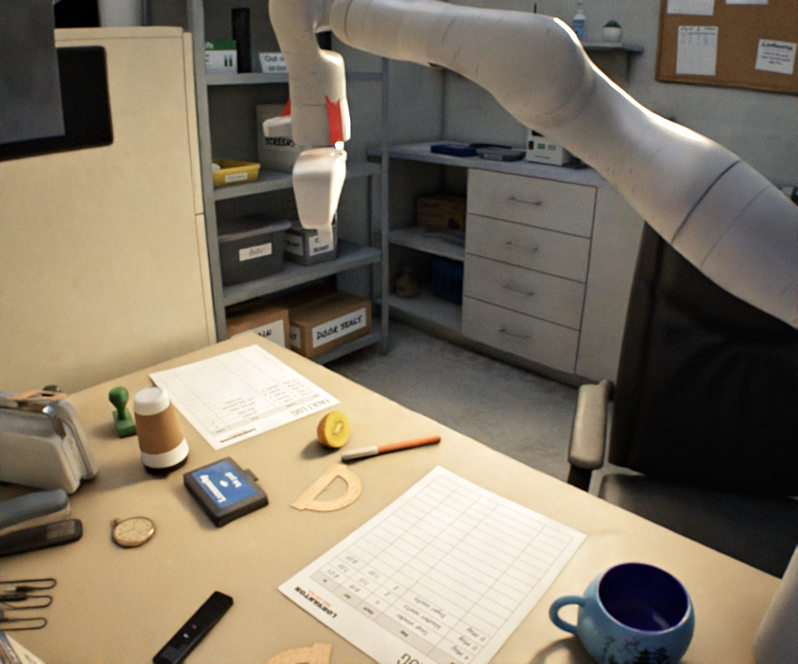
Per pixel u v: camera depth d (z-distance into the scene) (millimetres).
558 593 578
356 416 905
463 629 538
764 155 2181
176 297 1099
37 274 894
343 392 974
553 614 514
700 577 584
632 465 1210
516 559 625
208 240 1977
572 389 2511
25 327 900
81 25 1801
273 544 646
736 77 2158
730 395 1102
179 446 762
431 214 3180
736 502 1118
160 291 1071
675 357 1119
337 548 642
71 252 928
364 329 2717
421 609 562
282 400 945
